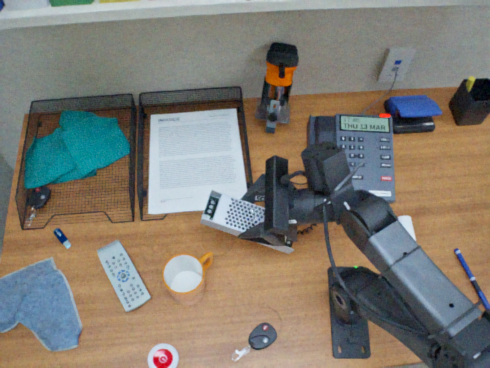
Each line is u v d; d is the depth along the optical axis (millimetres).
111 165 1100
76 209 1041
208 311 936
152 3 593
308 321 930
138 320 923
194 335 911
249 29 1012
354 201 730
